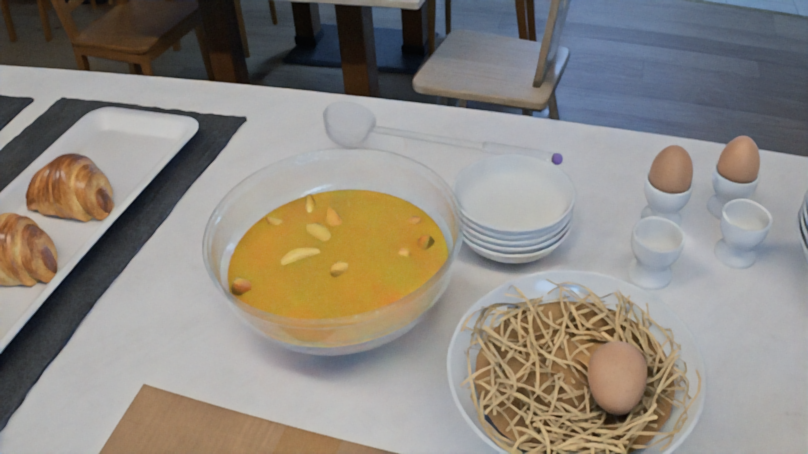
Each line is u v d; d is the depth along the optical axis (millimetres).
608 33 3294
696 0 3573
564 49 2226
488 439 459
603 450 469
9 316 635
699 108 2765
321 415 555
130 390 580
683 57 3095
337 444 530
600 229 705
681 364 509
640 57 3103
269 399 569
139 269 694
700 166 775
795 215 704
